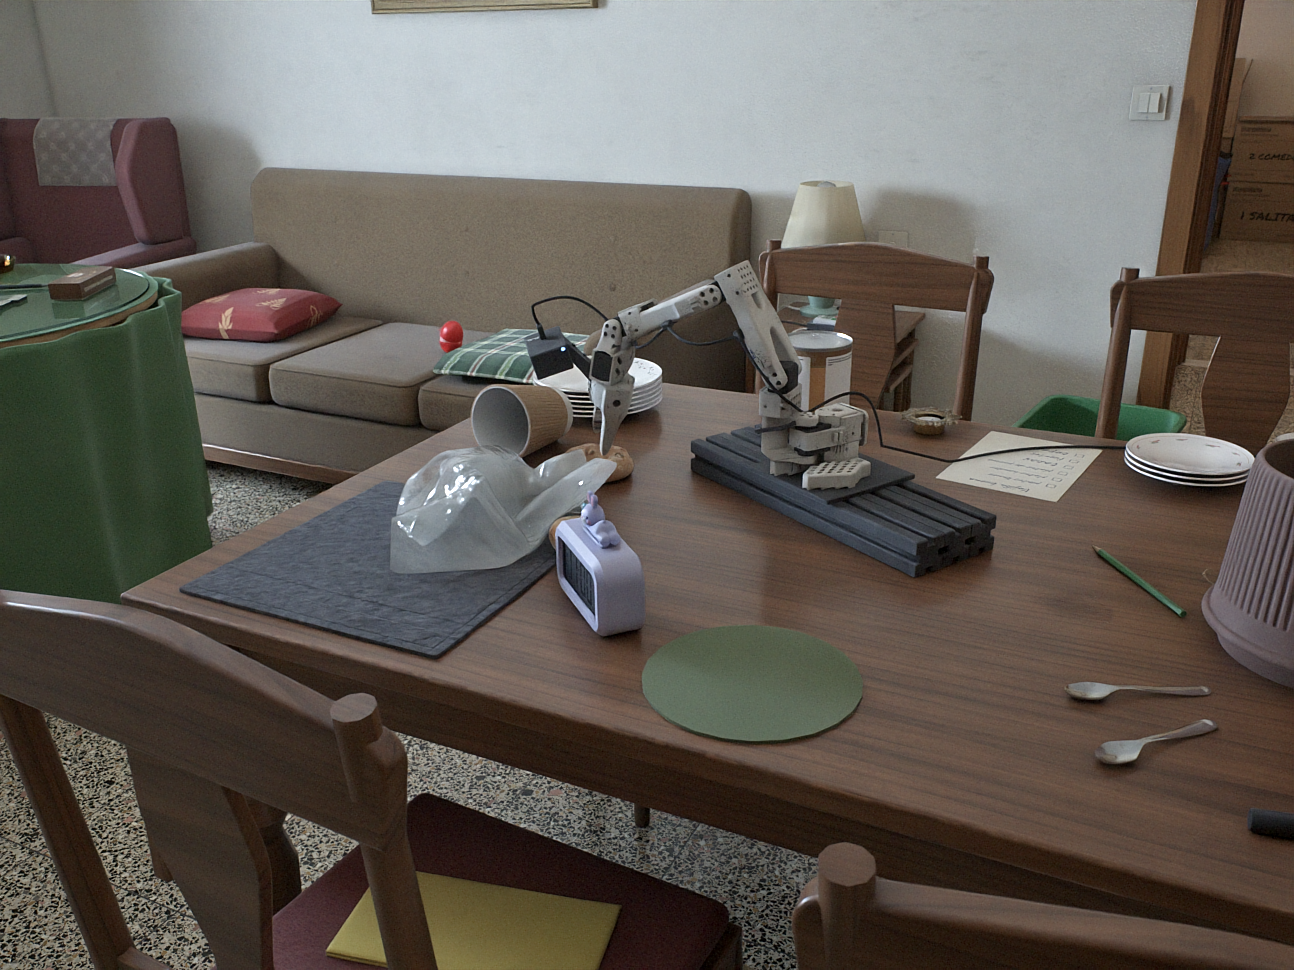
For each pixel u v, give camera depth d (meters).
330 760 0.645
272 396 3.246
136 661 0.711
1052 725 0.918
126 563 2.552
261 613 1.117
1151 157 2.788
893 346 1.921
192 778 0.749
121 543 2.532
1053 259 2.969
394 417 3.062
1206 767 0.863
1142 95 2.741
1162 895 0.757
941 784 0.849
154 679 0.708
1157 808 0.819
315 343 3.441
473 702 0.986
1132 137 2.792
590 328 3.440
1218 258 6.615
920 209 3.077
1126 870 0.763
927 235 3.092
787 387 1.261
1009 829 0.800
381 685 1.032
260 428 3.320
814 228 2.977
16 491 2.324
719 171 3.294
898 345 3.053
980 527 1.200
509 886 1.188
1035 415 2.483
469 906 1.155
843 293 1.944
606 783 1.017
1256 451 1.692
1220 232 7.179
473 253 3.562
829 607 1.111
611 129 3.400
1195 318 1.684
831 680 0.981
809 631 1.067
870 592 1.138
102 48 4.192
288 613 1.109
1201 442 1.439
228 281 3.740
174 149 4.027
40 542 2.374
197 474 2.691
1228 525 1.274
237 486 3.522
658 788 0.992
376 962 1.090
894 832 0.896
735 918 1.777
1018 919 0.479
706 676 0.990
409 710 1.101
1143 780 0.849
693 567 1.198
